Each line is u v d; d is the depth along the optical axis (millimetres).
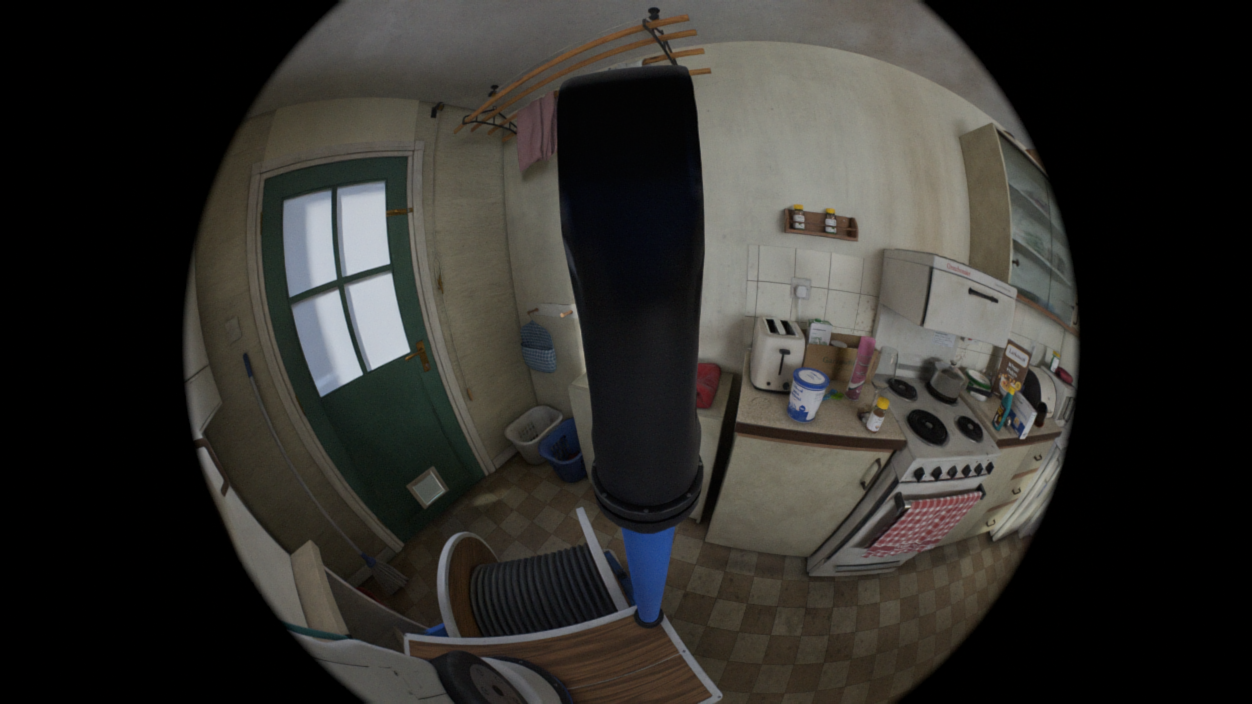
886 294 657
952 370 455
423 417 1080
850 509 580
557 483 1464
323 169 349
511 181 1314
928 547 277
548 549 1017
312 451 441
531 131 857
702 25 466
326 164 351
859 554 505
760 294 975
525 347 1575
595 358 68
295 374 413
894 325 684
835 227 690
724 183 877
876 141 486
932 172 377
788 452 636
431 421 1126
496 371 1546
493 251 1399
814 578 665
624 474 81
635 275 55
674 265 56
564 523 1184
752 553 914
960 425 336
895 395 614
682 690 121
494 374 1532
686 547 1020
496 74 686
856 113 473
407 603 466
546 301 1512
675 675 151
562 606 389
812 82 500
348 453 635
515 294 1620
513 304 1620
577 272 61
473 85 708
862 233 685
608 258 55
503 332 1571
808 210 766
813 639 365
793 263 868
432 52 344
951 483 273
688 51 500
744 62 582
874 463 504
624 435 73
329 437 552
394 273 862
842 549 538
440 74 510
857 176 605
